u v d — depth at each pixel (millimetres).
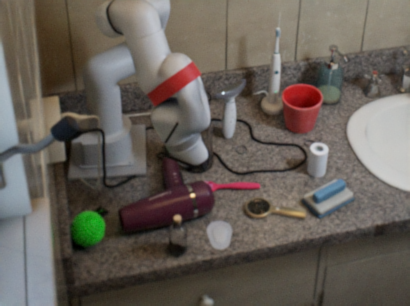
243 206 1680
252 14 1921
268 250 1589
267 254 1595
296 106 1952
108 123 1718
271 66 1911
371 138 1994
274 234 1612
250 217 1652
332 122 1949
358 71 2106
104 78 1648
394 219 1661
